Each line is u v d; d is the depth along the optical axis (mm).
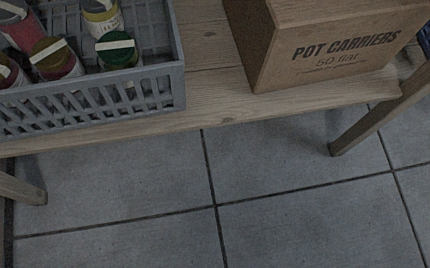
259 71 561
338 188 997
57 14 667
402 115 1117
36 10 669
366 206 980
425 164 1054
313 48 520
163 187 963
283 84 620
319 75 625
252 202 963
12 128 518
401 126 1099
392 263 915
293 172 1008
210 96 629
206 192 966
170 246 898
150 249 891
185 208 944
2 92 419
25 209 906
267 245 916
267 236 926
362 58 604
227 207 952
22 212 902
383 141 1073
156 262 878
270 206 962
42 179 945
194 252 896
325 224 950
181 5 713
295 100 638
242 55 646
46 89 433
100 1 562
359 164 1033
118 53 522
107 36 534
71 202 925
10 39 576
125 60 525
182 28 688
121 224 912
